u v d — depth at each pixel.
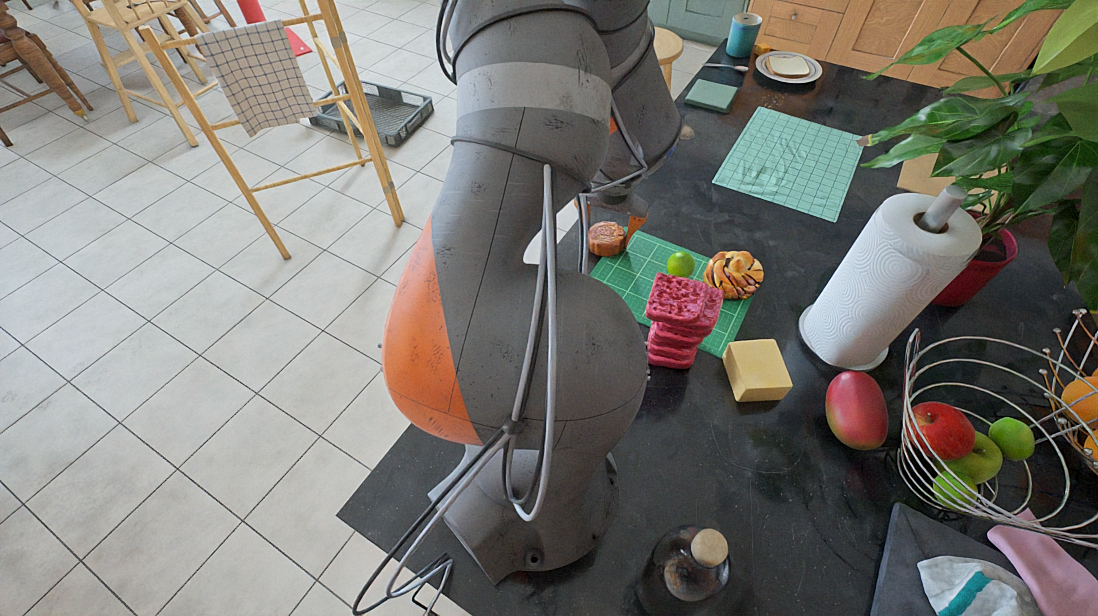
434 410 0.414
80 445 1.767
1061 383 0.782
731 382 0.850
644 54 0.594
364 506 0.742
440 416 0.415
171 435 1.786
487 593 0.672
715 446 0.791
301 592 1.484
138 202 2.546
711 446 0.791
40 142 2.869
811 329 0.879
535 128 0.385
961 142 0.685
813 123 1.316
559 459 0.500
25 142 2.871
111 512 1.628
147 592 1.489
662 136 0.716
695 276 1.001
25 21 3.820
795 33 2.981
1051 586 0.644
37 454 1.749
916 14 2.640
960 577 0.649
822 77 1.455
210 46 1.589
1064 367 0.671
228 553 1.550
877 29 2.767
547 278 0.383
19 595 1.488
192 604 1.468
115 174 2.685
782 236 1.069
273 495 1.655
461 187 0.402
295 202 2.532
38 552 1.558
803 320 0.917
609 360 0.402
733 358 0.837
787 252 1.040
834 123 1.316
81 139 2.882
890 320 0.745
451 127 2.911
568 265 1.026
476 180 0.396
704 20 3.313
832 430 0.777
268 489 1.667
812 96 1.395
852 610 0.655
